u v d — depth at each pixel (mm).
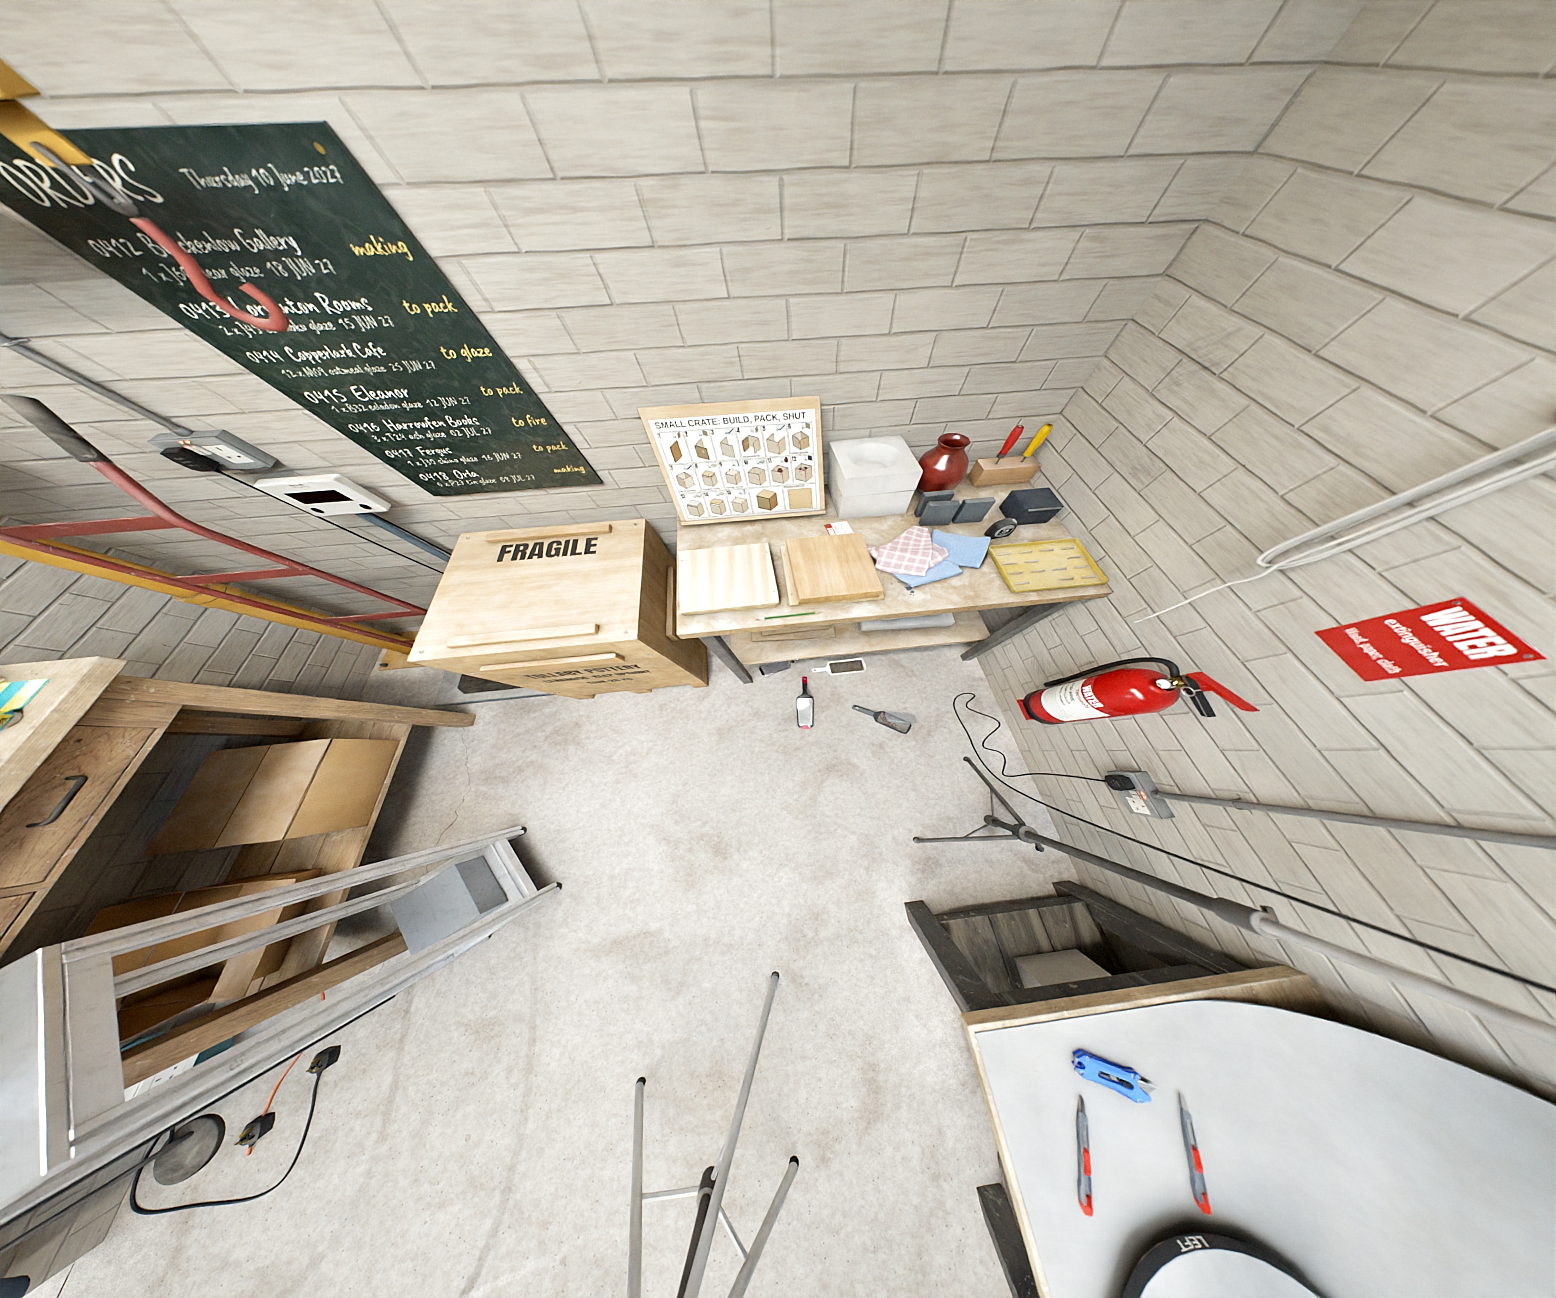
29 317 569
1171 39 443
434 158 468
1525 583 402
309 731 1303
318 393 708
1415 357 443
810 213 553
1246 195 559
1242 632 661
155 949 913
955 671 1605
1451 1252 468
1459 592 442
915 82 453
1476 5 375
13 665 693
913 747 1441
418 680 1609
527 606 971
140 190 460
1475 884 467
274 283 554
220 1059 519
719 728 1487
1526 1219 439
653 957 1126
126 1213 893
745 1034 1039
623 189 510
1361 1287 486
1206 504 680
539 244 553
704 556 922
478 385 726
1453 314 415
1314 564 557
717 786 1375
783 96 452
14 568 908
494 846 1167
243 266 534
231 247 515
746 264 602
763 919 1171
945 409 910
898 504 998
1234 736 702
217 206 479
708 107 454
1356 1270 492
